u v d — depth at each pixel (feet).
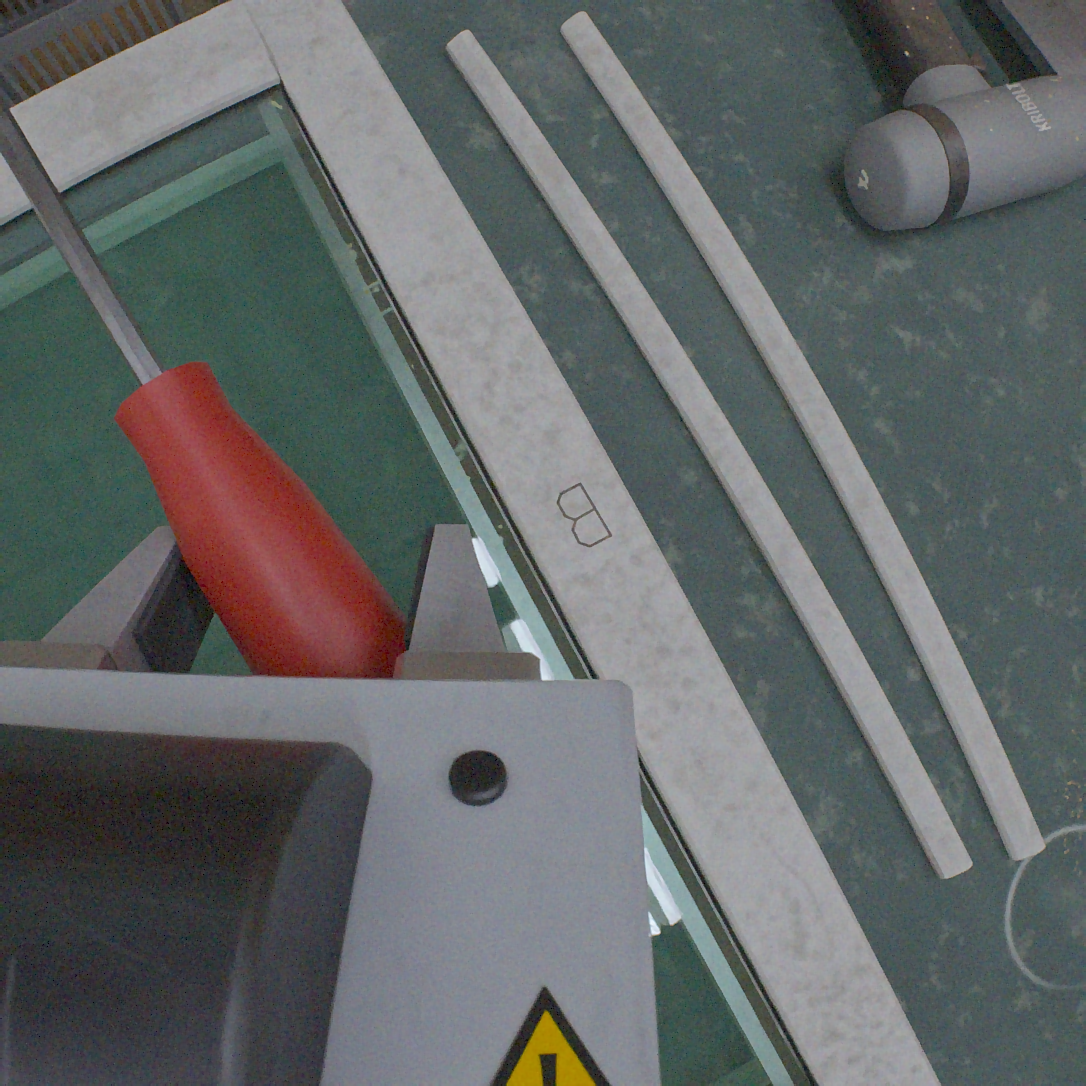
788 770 1.070
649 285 1.177
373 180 0.984
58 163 0.963
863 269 1.201
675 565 1.109
